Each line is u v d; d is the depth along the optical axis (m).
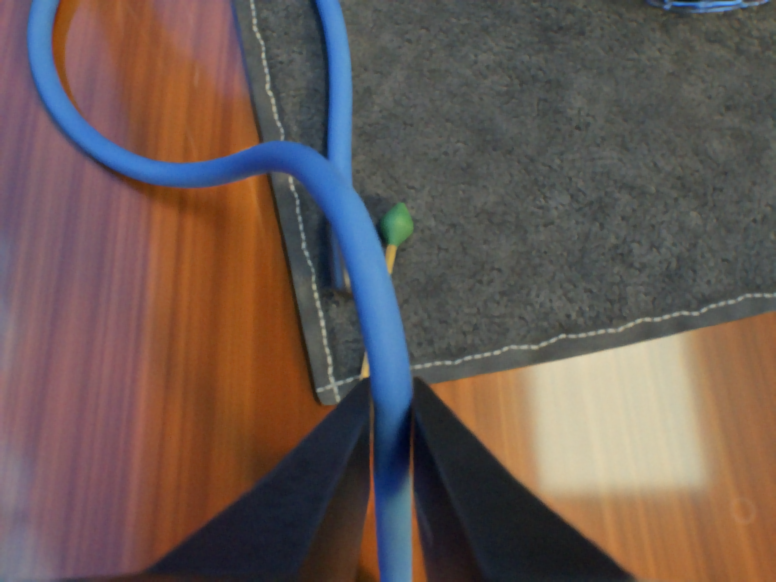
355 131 0.209
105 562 0.181
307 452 0.095
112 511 0.184
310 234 0.200
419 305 0.194
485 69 0.216
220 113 0.216
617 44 0.217
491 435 0.189
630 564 0.180
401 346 0.112
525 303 0.195
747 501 0.184
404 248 0.199
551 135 0.209
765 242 0.200
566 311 0.194
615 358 0.194
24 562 0.181
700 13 0.220
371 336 0.112
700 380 0.193
